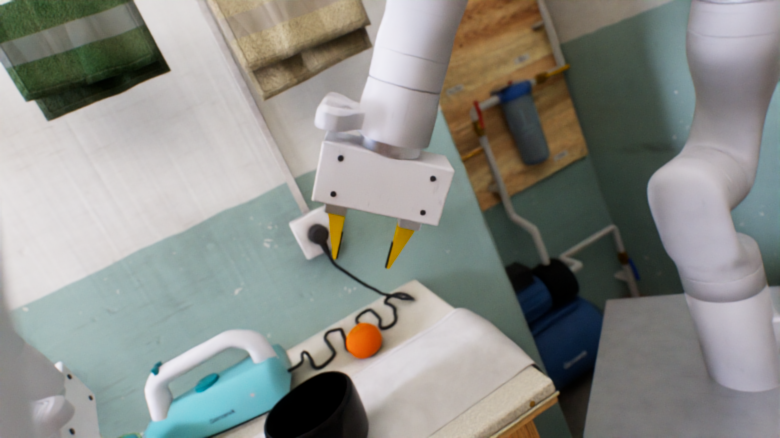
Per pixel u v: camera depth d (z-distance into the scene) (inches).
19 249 30.20
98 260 31.73
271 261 35.51
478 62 62.52
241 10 27.65
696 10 17.30
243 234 34.60
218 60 32.71
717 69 17.65
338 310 37.71
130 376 33.22
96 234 31.50
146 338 33.27
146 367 33.49
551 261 61.10
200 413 27.97
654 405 24.41
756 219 50.78
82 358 32.10
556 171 69.57
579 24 60.73
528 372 21.82
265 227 35.07
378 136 15.49
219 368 35.17
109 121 30.98
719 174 19.78
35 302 30.83
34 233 30.36
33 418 3.34
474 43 62.02
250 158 34.14
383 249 38.40
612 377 27.49
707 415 22.58
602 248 74.13
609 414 25.08
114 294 32.28
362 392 26.05
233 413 27.85
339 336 34.51
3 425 2.93
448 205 39.91
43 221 30.44
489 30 62.51
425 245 39.62
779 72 17.46
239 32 27.68
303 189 35.68
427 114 15.51
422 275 39.84
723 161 20.23
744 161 20.39
